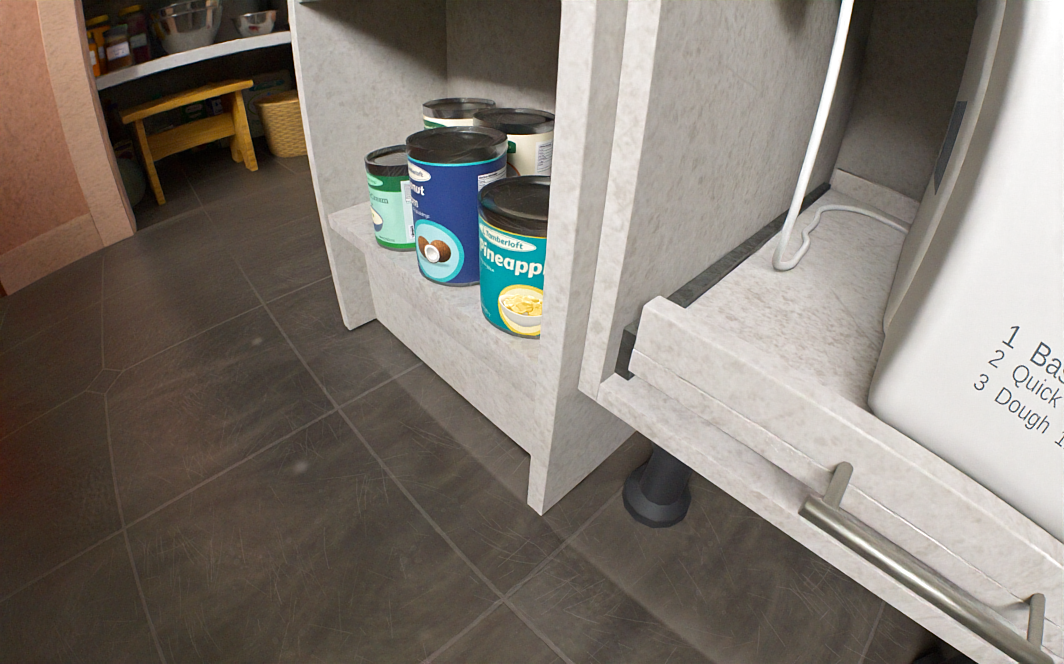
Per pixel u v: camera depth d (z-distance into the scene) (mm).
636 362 248
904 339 168
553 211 212
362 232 427
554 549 353
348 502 376
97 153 669
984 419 140
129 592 272
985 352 134
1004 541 117
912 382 164
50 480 335
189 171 1164
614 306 238
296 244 756
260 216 859
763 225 389
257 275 672
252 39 898
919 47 397
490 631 297
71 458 364
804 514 156
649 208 214
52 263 685
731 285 306
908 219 465
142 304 602
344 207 474
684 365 224
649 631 297
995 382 133
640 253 230
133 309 591
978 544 127
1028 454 124
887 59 439
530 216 265
